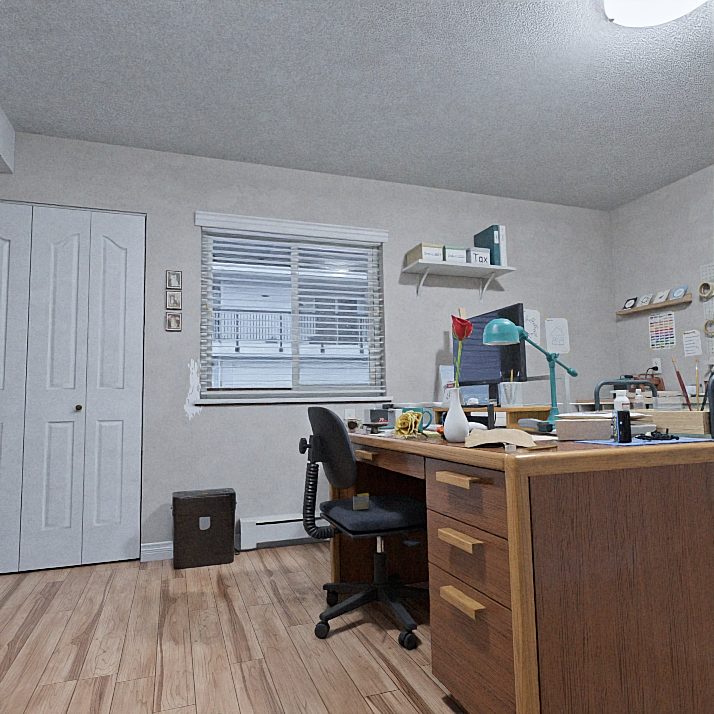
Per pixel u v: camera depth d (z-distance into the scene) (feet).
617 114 9.440
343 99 8.800
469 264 11.577
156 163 10.382
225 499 9.398
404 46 7.526
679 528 4.088
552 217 13.621
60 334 9.565
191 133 9.786
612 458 3.918
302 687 5.190
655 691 3.859
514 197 13.181
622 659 3.787
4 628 6.757
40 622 6.924
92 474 9.518
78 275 9.756
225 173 10.829
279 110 9.087
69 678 5.460
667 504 4.070
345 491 7.861
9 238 9.430
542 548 3.647
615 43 7.556
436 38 7.375
